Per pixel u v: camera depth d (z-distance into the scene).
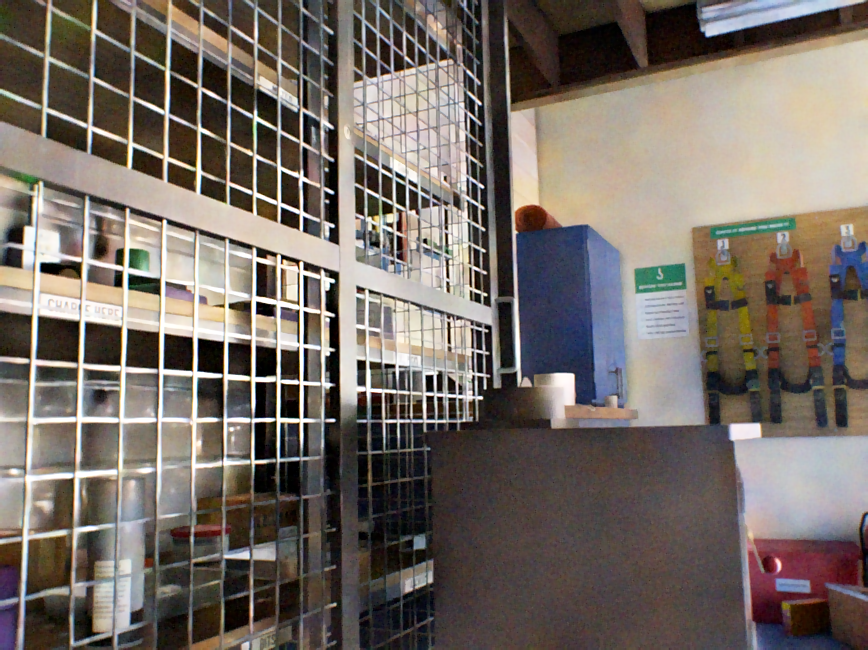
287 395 2.157
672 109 4.189
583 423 2.698
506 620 1.010
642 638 0.951
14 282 0.777
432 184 1.689
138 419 0.789
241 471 1.991
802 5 2.872
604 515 0.983
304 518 1.077
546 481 1.013
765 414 3.809
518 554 1.015
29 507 1.451
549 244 3.690
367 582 1.219
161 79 1.175
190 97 1.240
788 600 3.327
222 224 0.913
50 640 0.986
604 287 3.829
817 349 3.687
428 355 1.605
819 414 3.655
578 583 0.985
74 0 0.957
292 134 1.403
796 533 3.710
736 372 3.887
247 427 2.026
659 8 3.519
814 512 3.687
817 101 3.879
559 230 3.676
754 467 3.822
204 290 1.921
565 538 0.997
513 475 1.029
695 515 0.947
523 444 1.029
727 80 4.080
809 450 3.725
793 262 3.789
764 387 3.824
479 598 1.025
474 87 1.872
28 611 1.124
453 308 1.569
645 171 4.216
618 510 0.978
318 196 1.159
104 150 1.459
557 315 3.635
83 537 1.552
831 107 3.848
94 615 0.938
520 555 1.013
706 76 4.130
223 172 1.597
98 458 1.599
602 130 4.346
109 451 1.626
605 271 3.875
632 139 4.266
